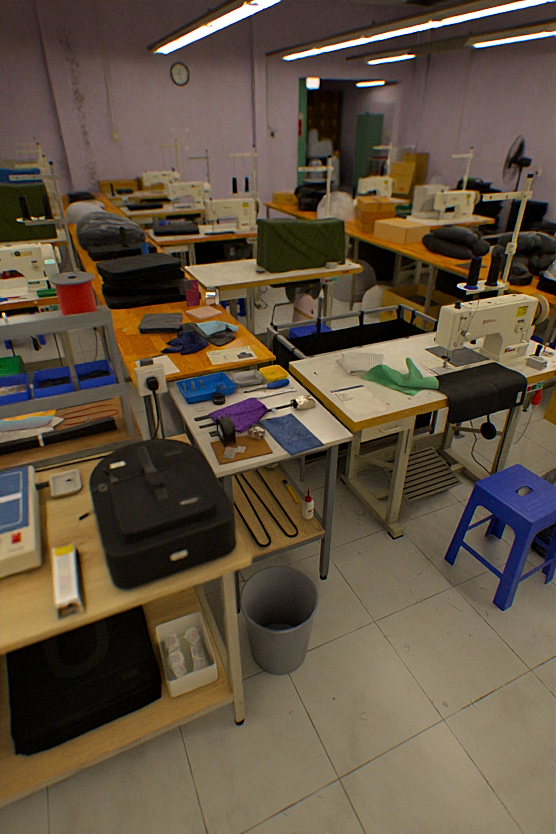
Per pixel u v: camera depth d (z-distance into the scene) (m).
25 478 1.272
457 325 1.937
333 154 13.975
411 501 2.481
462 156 5.223
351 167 14.454
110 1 6.700
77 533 1.201
